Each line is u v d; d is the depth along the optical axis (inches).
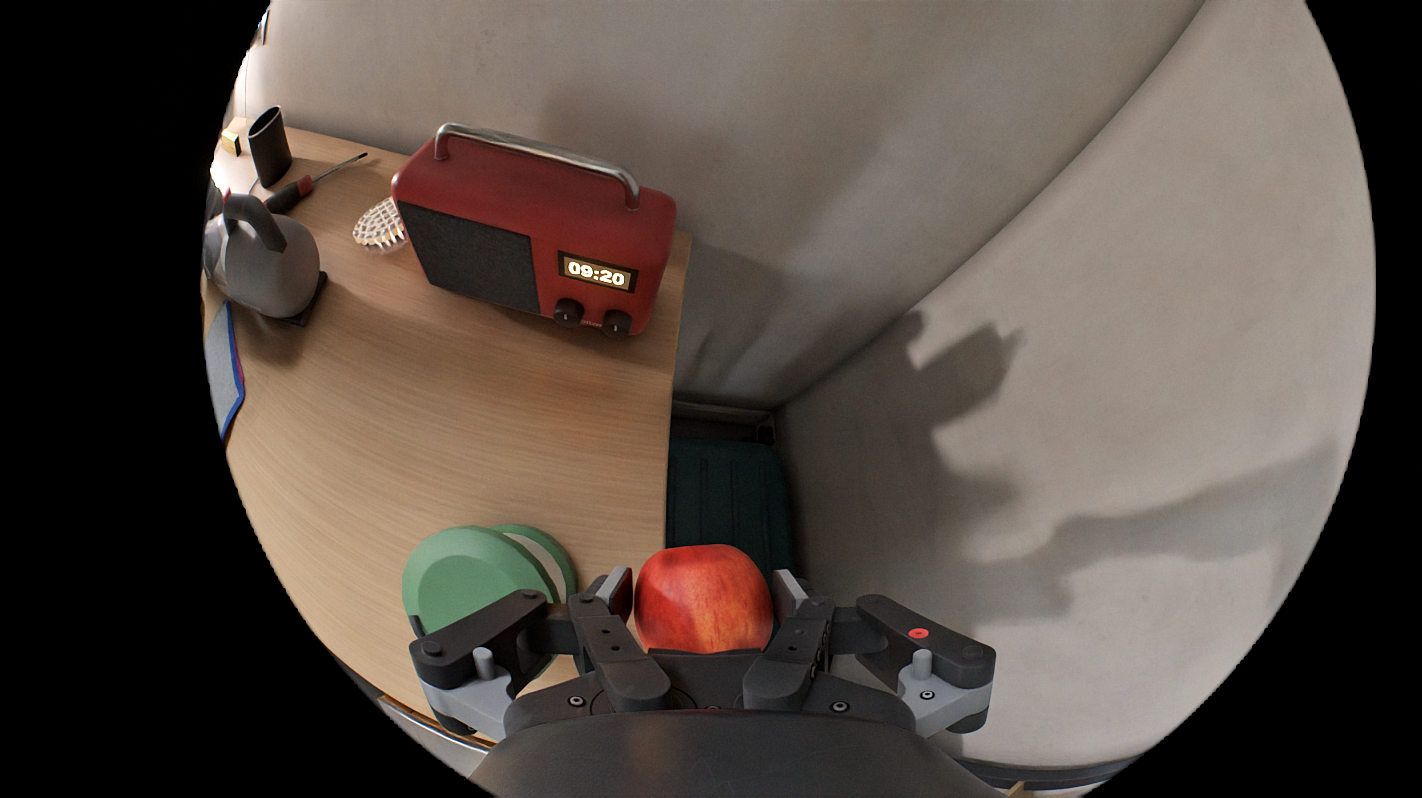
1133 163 13.04
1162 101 10.85
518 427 8.85
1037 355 17.38
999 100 14.23
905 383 27.08
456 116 11.28
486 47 9.38
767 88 13.69
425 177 6.13
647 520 9.30
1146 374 11.00
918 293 27.13
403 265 8.78
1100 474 11.57
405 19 6.39
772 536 31.06
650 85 12.85
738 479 33.77
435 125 11.15
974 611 13.94
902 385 27.33
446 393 7.85
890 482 24.98
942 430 22.29
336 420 4.34
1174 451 8.39
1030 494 14.75
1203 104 8.29
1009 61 12.51
